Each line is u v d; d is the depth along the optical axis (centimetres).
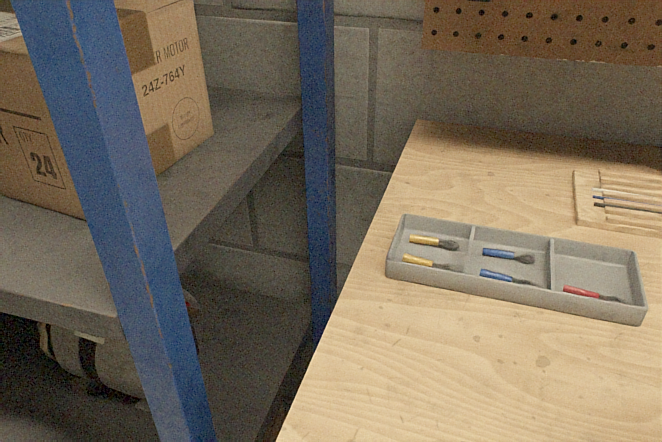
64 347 75.1
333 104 73.2
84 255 46.6
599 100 64.5
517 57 64.6
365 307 43.7
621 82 62.7
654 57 58.3
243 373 85.6
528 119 68.3
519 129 69.4
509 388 37.2
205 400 49.7
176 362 43.3
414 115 72.7
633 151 64.2
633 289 43.9
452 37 63.5
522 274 46.2
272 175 85.8
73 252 47.0
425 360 39.2
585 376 37.9
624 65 61.6
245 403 81.1
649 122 64.2
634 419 35.1
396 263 45.2
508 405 36.1
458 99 69.7
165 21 53.2
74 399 82.3
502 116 69.1
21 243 48.2
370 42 69.1
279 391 83.6
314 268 87.6
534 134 68.3
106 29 29.6
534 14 59.5
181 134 59.4
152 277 37.9
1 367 87.6
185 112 59.1
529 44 61.3
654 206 52.5
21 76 43.3
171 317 41.4
